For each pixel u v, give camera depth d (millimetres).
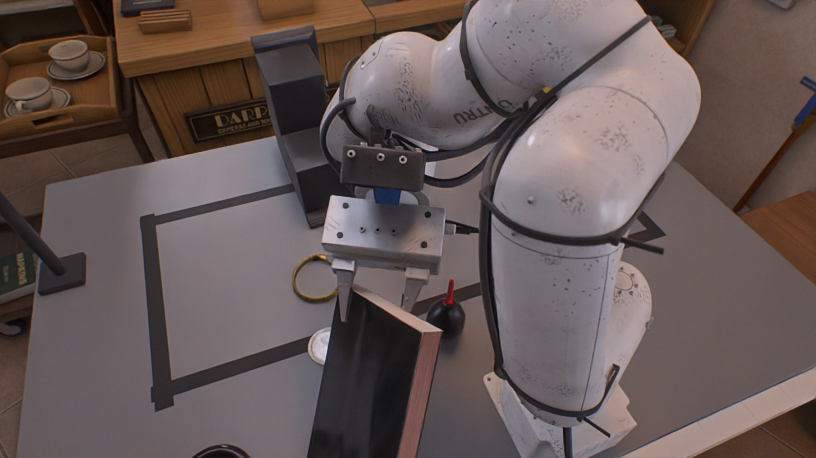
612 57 297
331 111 435
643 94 285
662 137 281
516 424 599
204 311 728
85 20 2228
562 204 255
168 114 1136
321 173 782
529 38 310
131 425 620
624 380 674
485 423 631
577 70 295
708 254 822
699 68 1727
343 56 1206
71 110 1171
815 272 1283
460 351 696
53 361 672
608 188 253
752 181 1664
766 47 1503
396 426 395
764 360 699
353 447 442
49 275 749
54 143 1183
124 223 835
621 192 256
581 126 264
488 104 368
